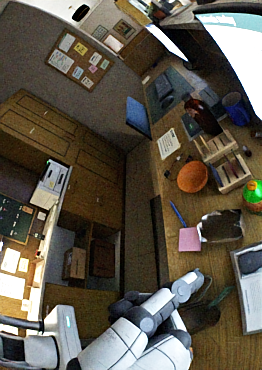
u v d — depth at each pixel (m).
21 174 1.755
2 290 1.059
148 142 2.492
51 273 1.491
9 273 1.191
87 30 4.210
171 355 0.082
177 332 0.105
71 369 0.067
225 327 0.284
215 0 0.358
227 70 0.609
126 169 2.670
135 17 3.020
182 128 0.759
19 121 1.564
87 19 3.859
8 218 1.421
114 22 4.041
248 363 0.171
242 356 0.199
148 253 1.575
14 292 1.129
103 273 1.535
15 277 1.212
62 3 1.890
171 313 0.124
